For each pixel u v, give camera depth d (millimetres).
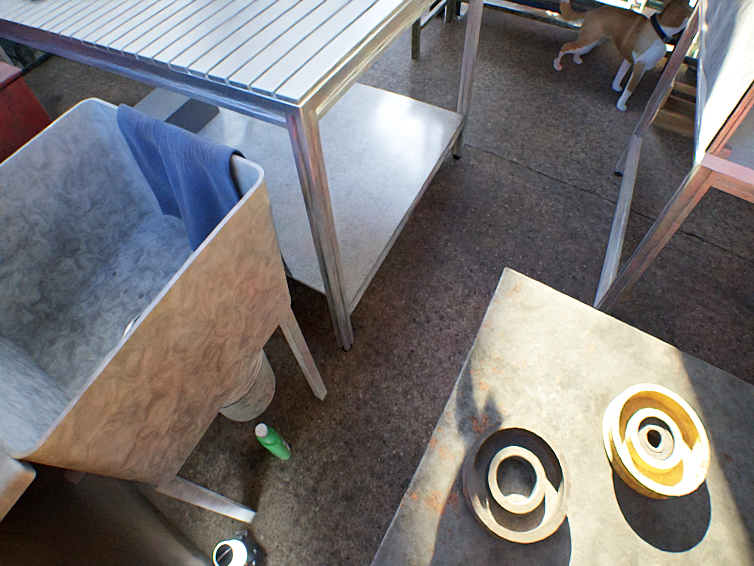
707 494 340
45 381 724
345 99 1776
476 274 1523
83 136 803
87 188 850
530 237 1602
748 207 1632
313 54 698
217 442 1241
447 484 366
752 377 1230
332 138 1630
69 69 2693
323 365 1365
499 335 444
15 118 817
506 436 379
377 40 765
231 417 1234
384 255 1349
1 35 1081
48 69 2733
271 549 1073
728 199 1663
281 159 1580
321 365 1366
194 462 1210
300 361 1081
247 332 742
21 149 704
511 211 1680
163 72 756
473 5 1324
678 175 1756
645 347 423
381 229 1357
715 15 881
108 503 871
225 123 1743
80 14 918
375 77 2283
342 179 1496
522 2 2397
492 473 354
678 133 1908
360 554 1057
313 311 1479
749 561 308
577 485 356
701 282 1442
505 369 423
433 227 1655
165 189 851
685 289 1431
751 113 743
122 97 2395
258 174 619
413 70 2305
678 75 2211
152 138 706
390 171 1505
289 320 919
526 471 367
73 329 844
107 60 856
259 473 1186
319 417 1272
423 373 1330
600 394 400
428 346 1380
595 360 420
